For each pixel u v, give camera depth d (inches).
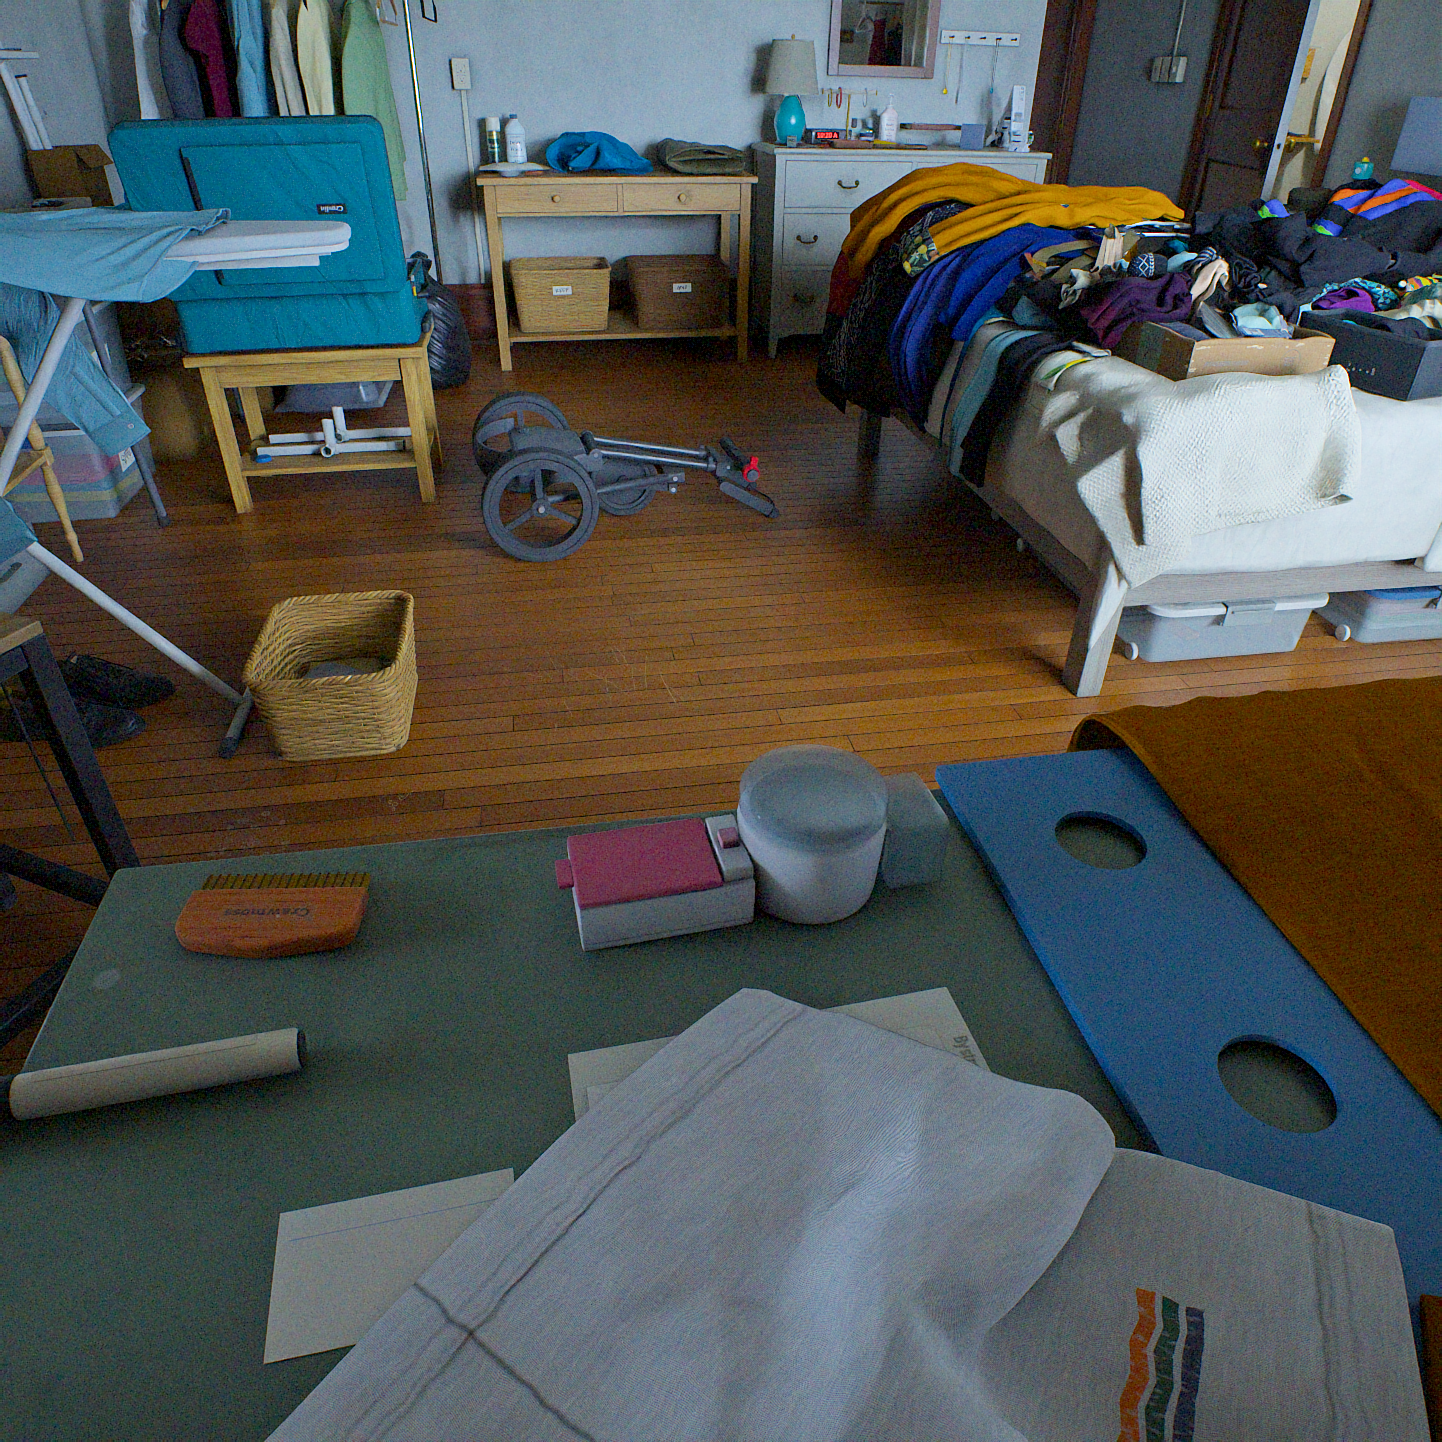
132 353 126.17
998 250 91.91
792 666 84.85
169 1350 10.57
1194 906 16.27
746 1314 10.78
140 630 72.01
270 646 74.78
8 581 91.10
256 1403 10.16
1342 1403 9.80
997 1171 11.45
